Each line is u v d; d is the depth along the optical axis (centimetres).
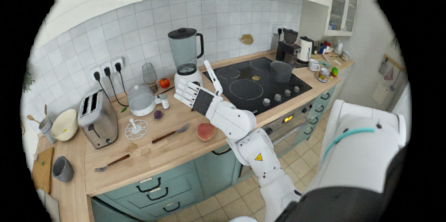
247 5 97.8
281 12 113.9
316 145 168.7
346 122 13.8
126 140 71.5
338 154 10.7
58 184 48.3
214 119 46.5
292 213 9.4
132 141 71.2
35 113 59.8
